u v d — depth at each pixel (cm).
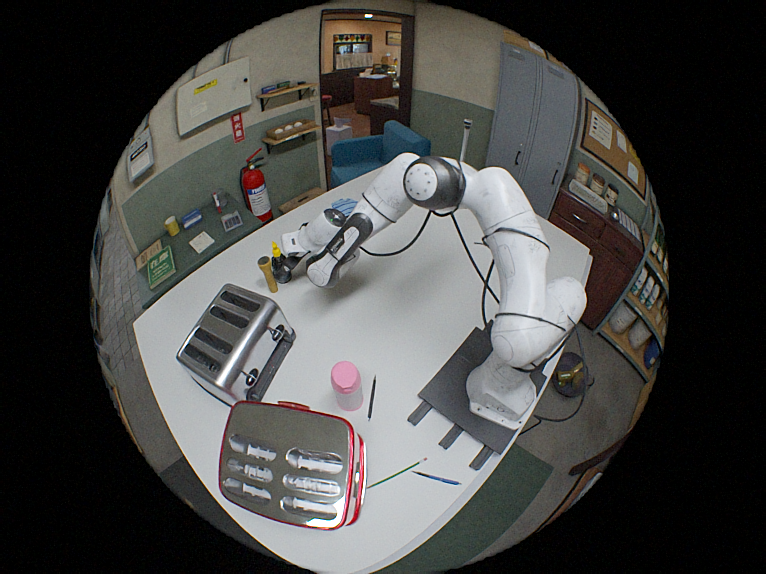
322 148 194.6
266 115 143.9
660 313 109.3
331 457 53.8
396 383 78.8
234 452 42.9
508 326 43.1
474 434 64.9
